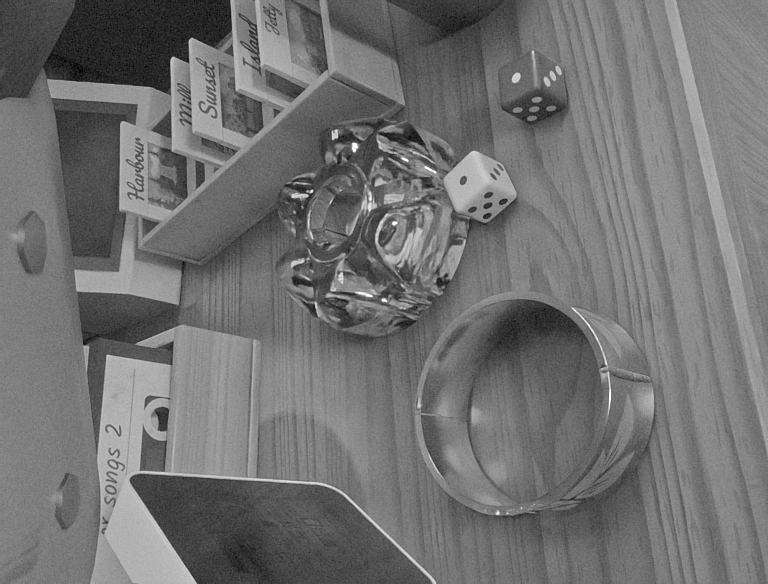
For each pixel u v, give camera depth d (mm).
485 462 245
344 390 302
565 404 228
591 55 247
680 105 220
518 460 236
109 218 402
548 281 241
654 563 199
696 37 228
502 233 259
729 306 198
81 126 414
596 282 228
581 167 241
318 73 310
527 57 245
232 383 334
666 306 211
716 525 190
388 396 283
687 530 195
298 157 330
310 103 301
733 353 195
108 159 411
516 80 246
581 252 234
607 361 197
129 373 316
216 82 340
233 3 317
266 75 315
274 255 357
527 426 236
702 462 195
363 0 319
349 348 305
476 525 243
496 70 276
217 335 335
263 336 350
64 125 413
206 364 328
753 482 185
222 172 334
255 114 350
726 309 199
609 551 209
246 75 305
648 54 231
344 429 297
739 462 189
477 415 251
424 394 241
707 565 189
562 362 231
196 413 319
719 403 195
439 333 271
